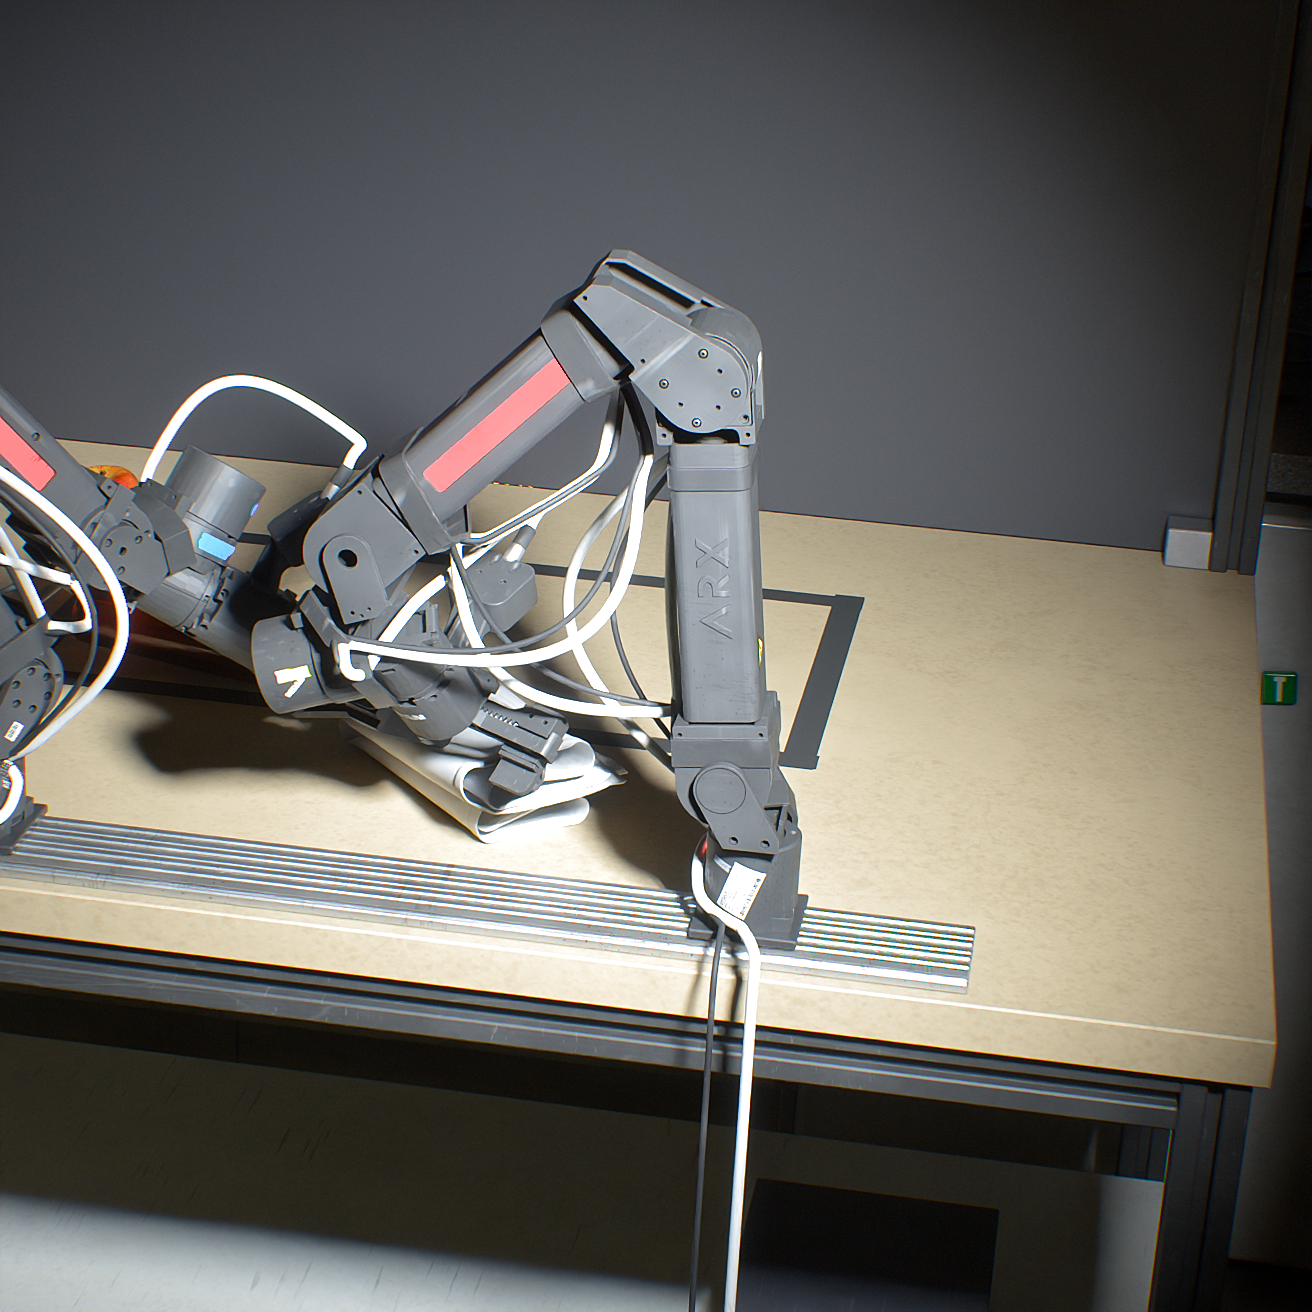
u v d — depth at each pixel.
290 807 2.191
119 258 2.827
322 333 2.822
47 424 2.900
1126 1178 2.947
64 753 2.256
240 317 2.829
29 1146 2.902
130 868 2.049
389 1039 3.285
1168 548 2.728
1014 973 2.015
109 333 2.856
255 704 2.355
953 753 2.336
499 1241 2.795
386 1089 3.031
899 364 2.745
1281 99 2.566
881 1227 2.653
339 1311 2.682
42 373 2.882
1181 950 2.057
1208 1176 2.013
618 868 2.128
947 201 2.683
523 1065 3.345
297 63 2.731
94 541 2.036
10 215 2.828
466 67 2.708
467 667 2.027
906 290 2.719
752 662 1.927
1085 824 2.232
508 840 2.160
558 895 2.042
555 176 2.732
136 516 2.057
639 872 2.124
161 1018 3.397
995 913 2.094
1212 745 2.375
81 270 2.837
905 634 2.555
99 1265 2.727
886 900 2.103
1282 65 2.555
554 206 2.742
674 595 1.980
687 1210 2.858
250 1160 2.899
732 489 1.882
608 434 1.952
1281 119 2.572
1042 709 2.423
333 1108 2.993
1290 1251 3.158
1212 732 2.398
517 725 2.047
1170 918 2.100
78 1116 2.955
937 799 2.259
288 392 2.127
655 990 2.006
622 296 1.831
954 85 2.645
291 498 2.785
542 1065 3.341
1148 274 2.679
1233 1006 1.989
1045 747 2.355
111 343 2.859
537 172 2.733
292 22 2.718
